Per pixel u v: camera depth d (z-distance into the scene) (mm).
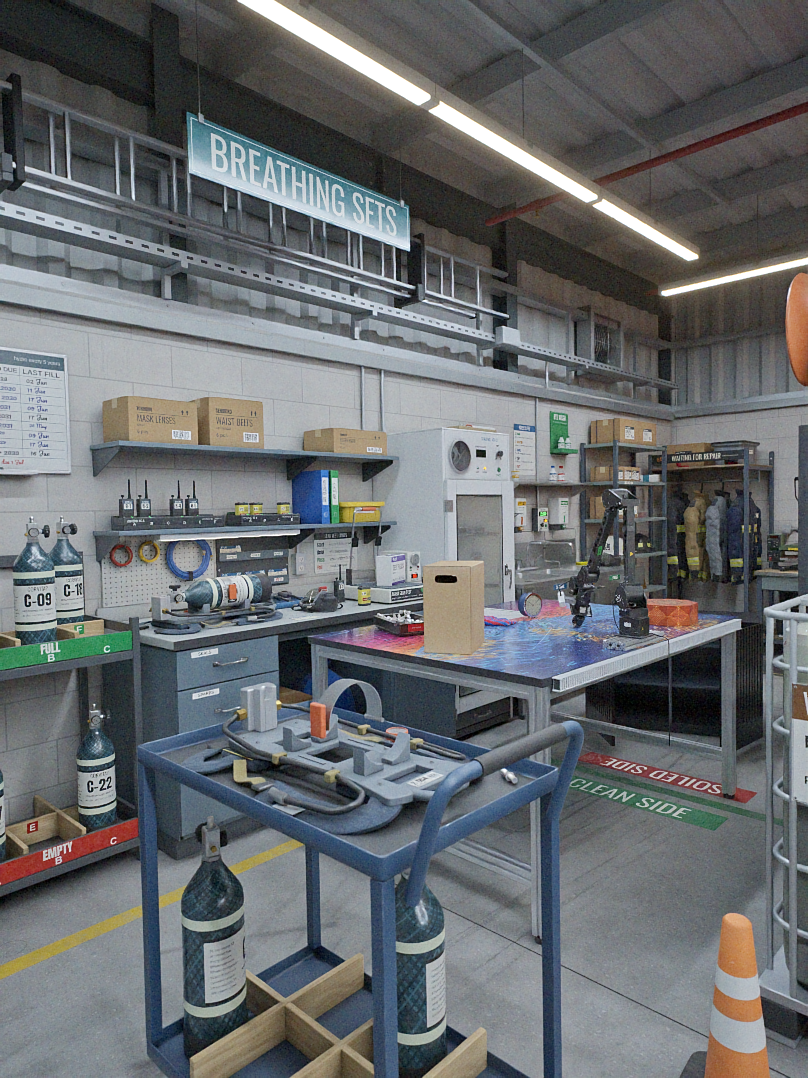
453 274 4888
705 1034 1920
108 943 2372
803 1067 1806
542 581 4841
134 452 3456
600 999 2061
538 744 1219
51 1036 1958
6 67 3192
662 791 3533
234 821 3113
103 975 2209
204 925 1606
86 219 3449
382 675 3795
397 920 1525
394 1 3546
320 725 1429
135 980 2183
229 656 3024
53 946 2362
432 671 2615
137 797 2913
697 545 6986
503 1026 1960
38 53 3203
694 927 2401
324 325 4512
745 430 7279
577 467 6401
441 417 5065
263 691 1682
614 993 2085
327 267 4141
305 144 4286
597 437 6442
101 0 3453
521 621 3393
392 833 1245
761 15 3701
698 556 6997
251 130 4014
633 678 4574
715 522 6850
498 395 5542
